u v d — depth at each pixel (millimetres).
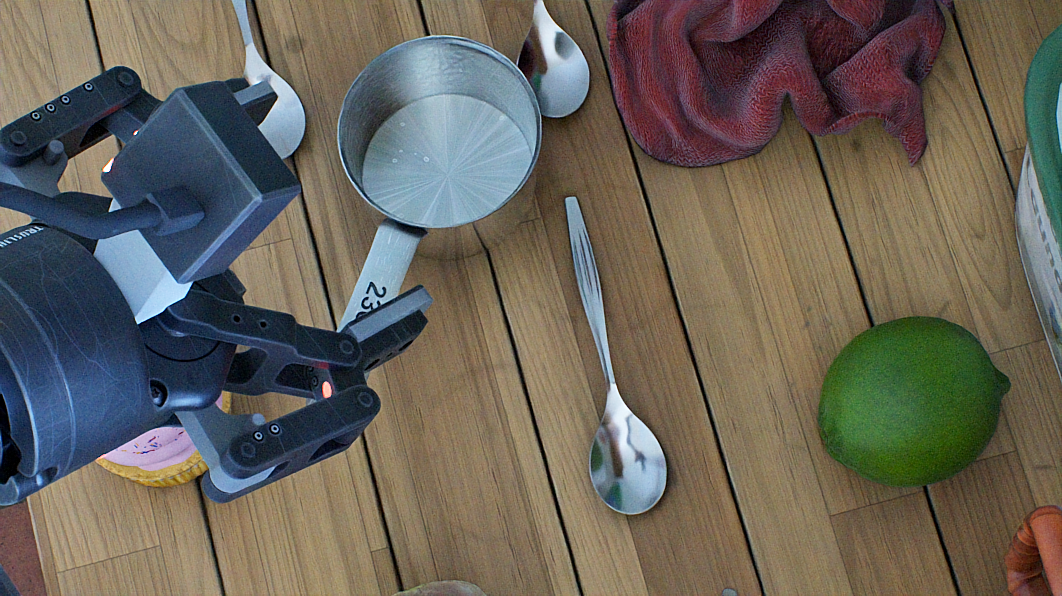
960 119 1012
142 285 745
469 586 925
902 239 998
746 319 991
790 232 1001
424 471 977
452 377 988
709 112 993
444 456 978
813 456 973
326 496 975
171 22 1038
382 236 953
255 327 785
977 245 996
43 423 724
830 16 1016
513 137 1015
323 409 787
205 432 772
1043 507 870
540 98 1017
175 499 977
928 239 998
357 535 970
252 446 766
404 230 956
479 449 979
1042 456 970
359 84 973
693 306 993
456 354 991
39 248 745
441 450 979
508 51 1028
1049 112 896
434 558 967
